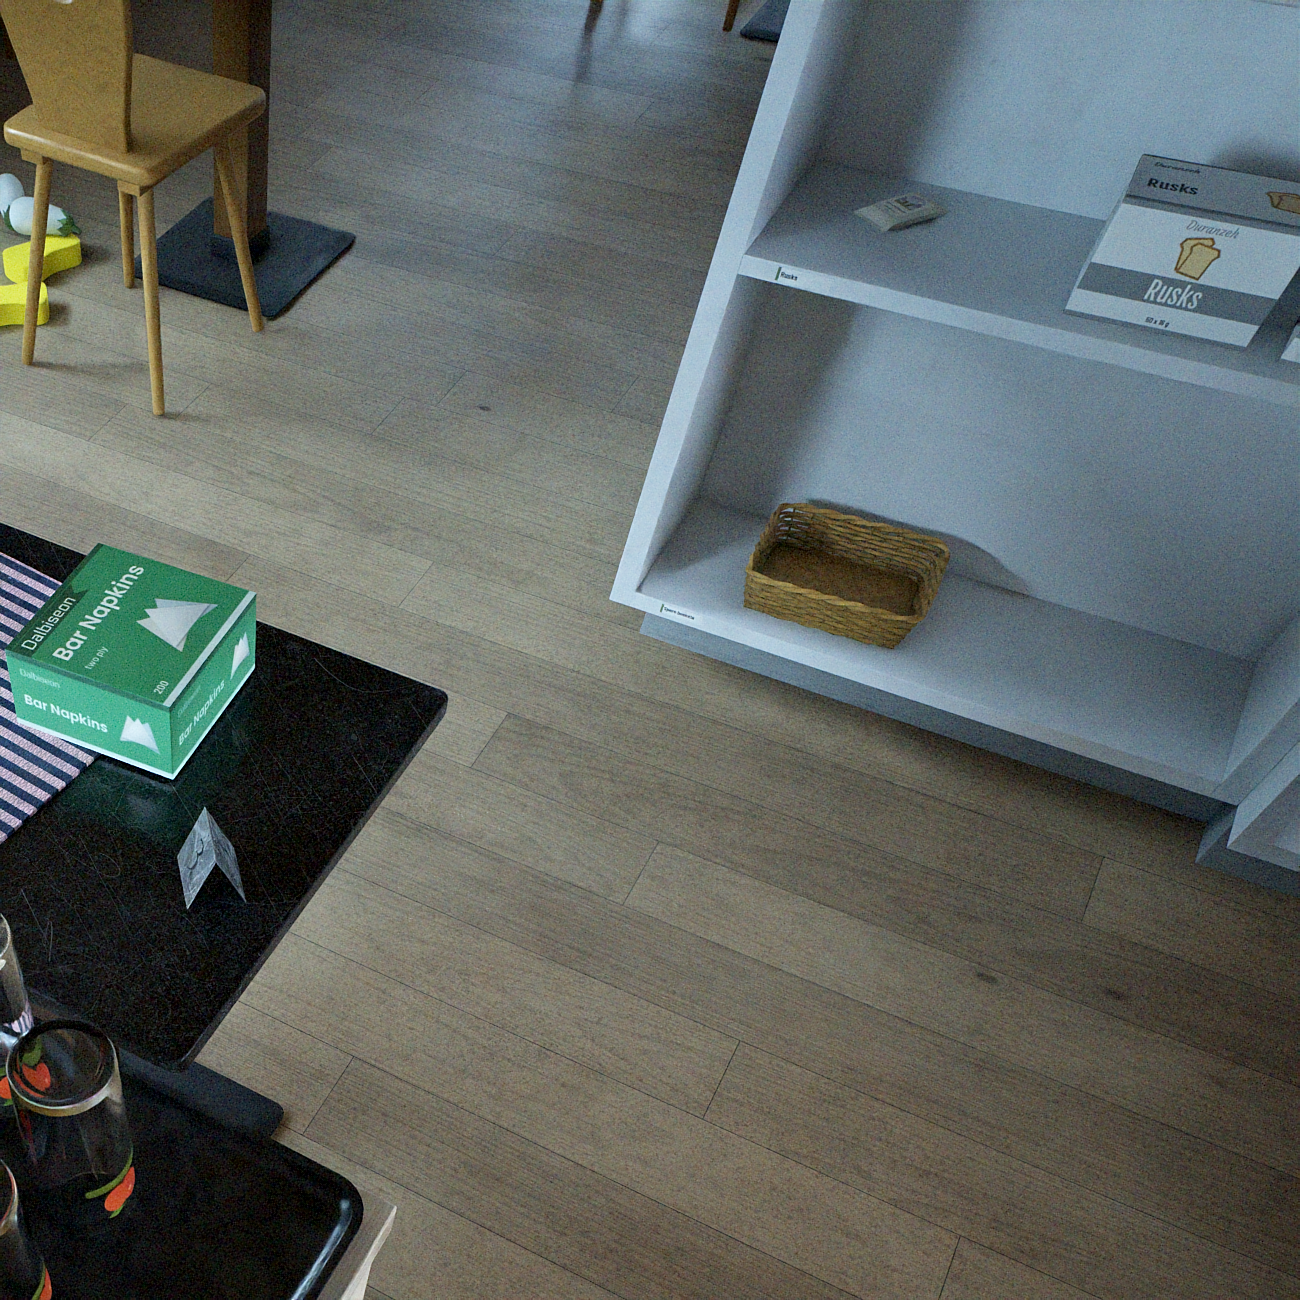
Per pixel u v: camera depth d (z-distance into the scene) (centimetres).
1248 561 202.0
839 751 220.7
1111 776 212.0
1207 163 172.1
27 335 285.6
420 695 122.1
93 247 318.3
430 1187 178.3
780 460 227.2
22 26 236.4
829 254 179.2
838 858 208.0
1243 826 192.5
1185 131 171.0
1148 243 160.1
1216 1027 188.8
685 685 230.5
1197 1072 184.8
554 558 250.4
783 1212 174.9
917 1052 187.9
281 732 119.9
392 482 264.8
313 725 120.3
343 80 363.0
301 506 261.4
